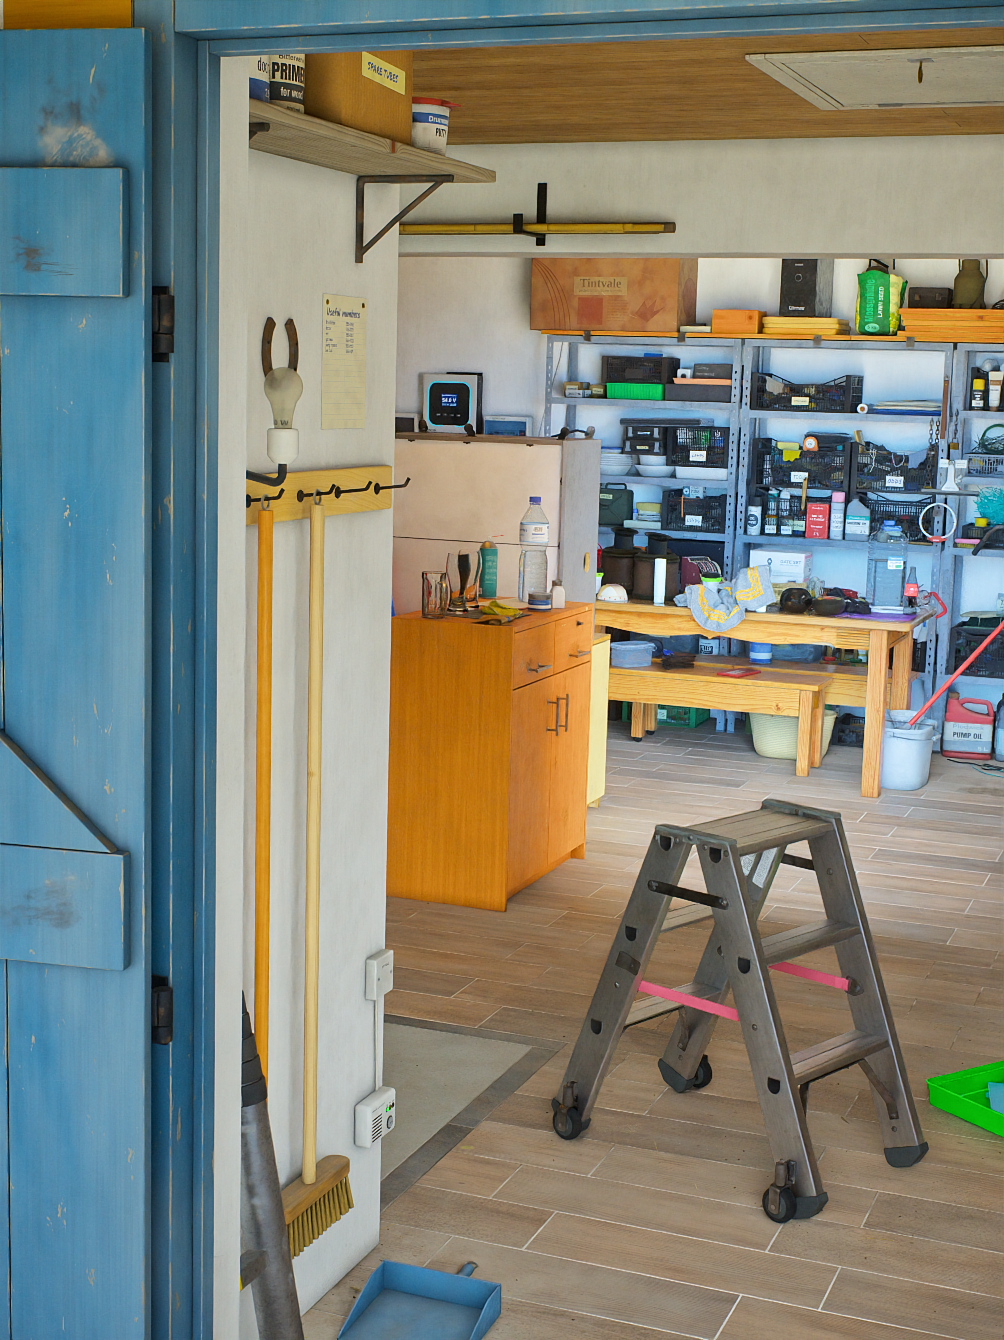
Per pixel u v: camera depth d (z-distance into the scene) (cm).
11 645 206.9
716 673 878.1
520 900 640.5
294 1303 309.9
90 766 206.7
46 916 208.2
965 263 904.4
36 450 203.0
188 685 212.2
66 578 204.3
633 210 580.5
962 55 408.0
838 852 431.4
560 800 668.8
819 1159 432.1
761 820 431.9
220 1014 235.4
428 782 629.7
